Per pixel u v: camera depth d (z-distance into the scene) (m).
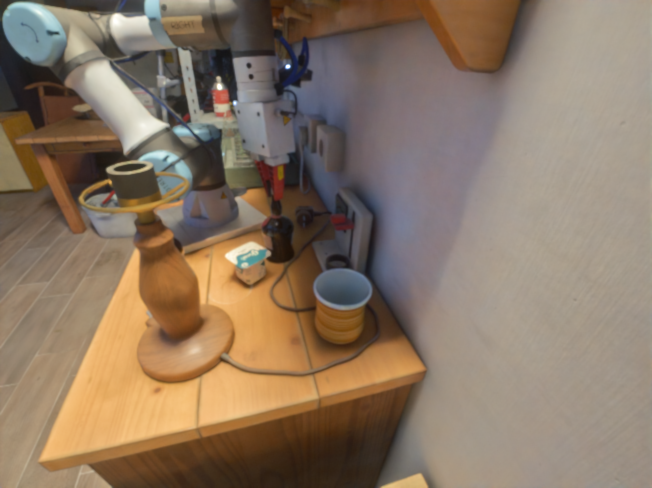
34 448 1.008
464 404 0.328
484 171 0.263
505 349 0.262
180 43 0.391
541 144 0.208
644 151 0.152
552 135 0.200
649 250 0.155
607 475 0.186
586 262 0.188
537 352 0.231
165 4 0.357
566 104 0.188
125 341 0.406
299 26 0.791
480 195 0.271
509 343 0.257
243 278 0.514
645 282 0.158
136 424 0.314
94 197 2.207
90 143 1.952
